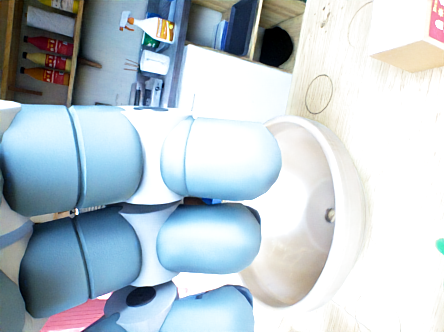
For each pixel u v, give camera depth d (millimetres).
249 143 81
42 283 81
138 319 98
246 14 1877
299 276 505
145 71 1815
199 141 82
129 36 2021
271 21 2229
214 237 96
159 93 1718
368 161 478
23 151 64
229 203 106
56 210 75
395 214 429
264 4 1957
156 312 100
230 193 84
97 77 1987
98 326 97
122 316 101
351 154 509
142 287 113
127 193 82
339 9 569
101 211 96
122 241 93
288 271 524
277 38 2137
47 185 68
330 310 511
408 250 407
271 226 586
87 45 1932
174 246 98
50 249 83
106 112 78
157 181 85
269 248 566
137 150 79
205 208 102
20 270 79
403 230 416
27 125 66
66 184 70
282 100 1851
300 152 533
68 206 75
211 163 81
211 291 109
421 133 408
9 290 72
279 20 2181
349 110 523
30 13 1653
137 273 98
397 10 410
